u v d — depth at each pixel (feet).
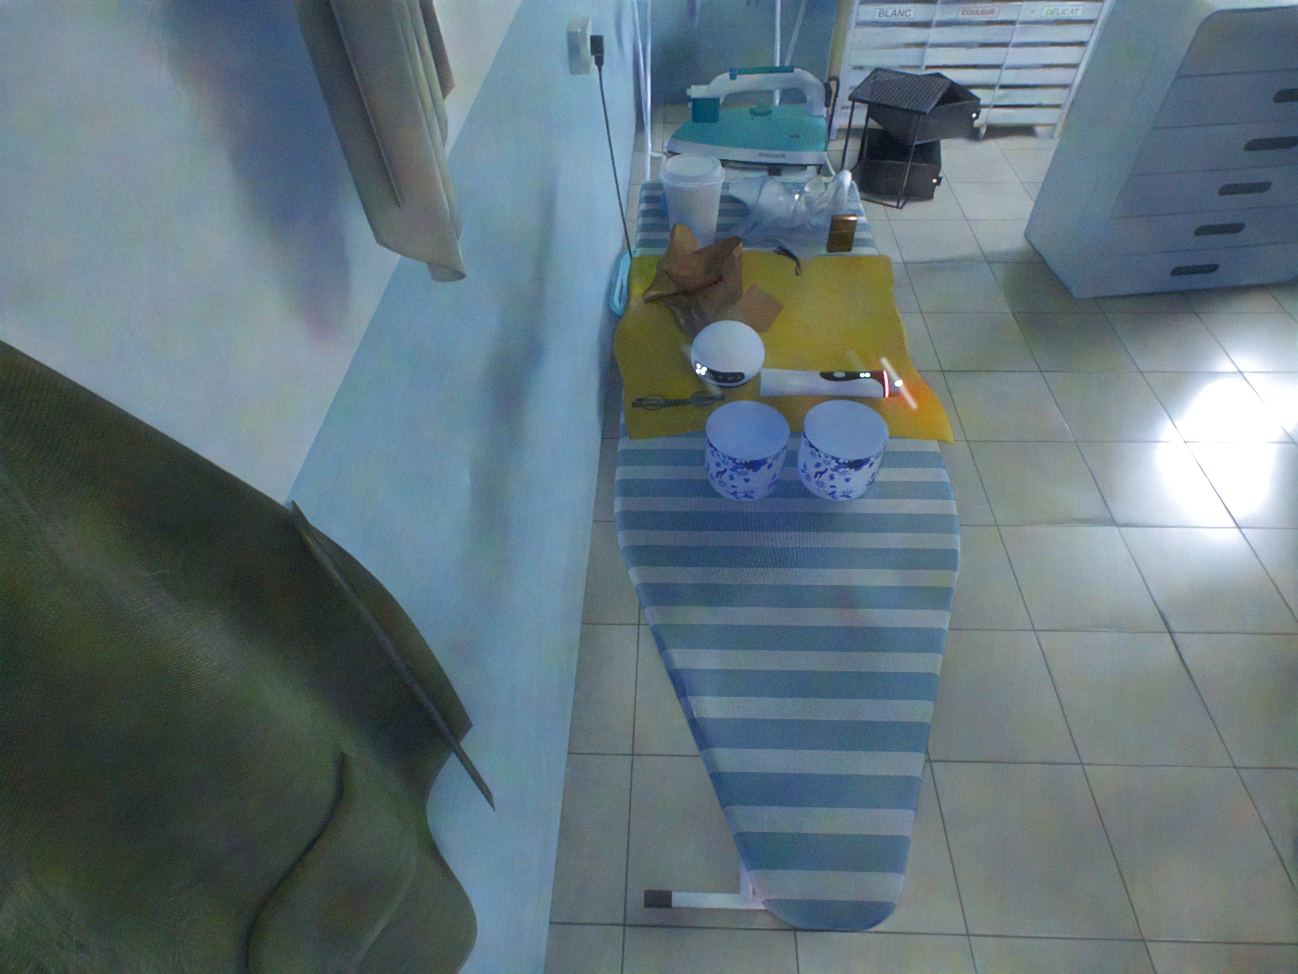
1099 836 4.512
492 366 2.878
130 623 0.694
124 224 0.972
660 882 4.391
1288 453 6.593
